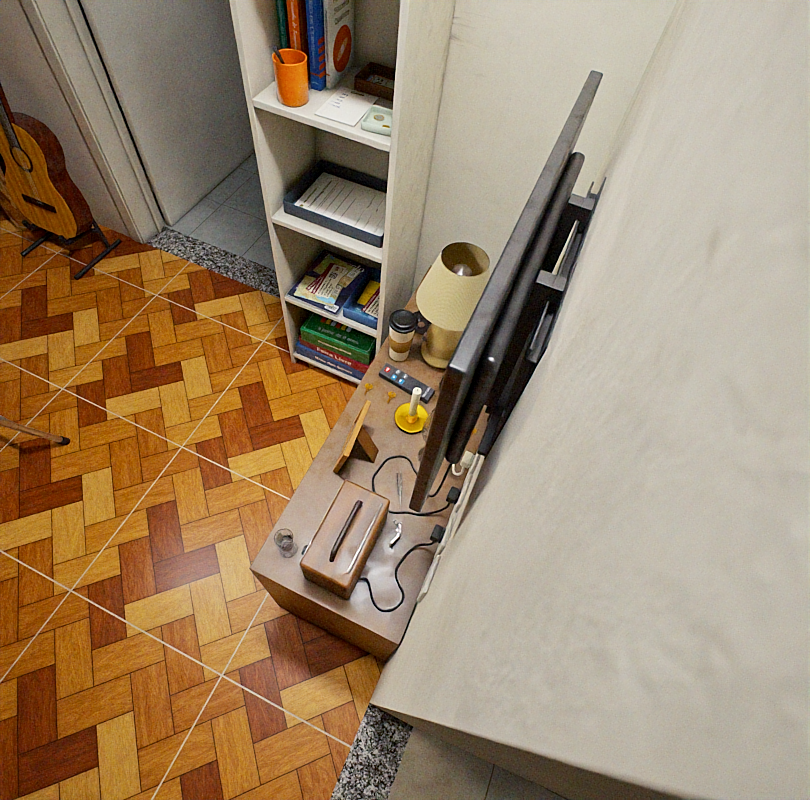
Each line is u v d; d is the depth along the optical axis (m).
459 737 0.353
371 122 1.176
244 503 1.799
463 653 0.318
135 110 2.055
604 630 0.131
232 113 2.609
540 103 1.210
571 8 1.043
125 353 2.099
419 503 0.816
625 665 0.113
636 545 0.134
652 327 0.206
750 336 0.120
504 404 0.974
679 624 0.099
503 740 0.173
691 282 0.180
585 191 1.332
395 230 1.384
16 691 1.440
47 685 1.455
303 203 1.516
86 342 2.112
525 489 0.349
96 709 1.434
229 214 2.618
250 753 1.410
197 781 1.366
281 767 1.399
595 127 1.200
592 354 0.312
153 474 1.827
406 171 1.268
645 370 0.191
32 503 1.733
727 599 0.088
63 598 1.582
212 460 1.876
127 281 2.313
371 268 1.839
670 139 0.358
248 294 2.332
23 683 1.452
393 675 0.913
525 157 1.329
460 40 1.177
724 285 0.149
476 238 1.601
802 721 0.064
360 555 1.057
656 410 0.162
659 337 0.191
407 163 1.250
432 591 0.837
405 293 1.814
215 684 1.492
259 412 2.003
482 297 0.551
